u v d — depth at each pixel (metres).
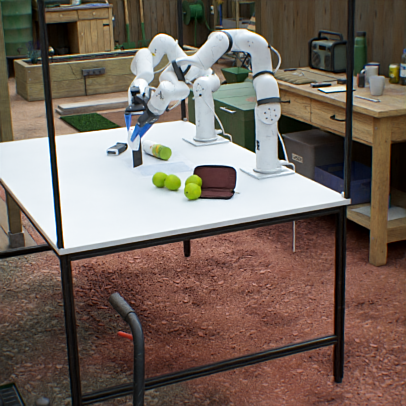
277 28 6.728
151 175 3.776
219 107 6.300
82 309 4.387
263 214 3.219
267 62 3.594
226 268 4.854
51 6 11.478
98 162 4.022
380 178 4.644
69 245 2.961
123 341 4.025
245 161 3.953
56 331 4.151
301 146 5.628
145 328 4.152
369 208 5.109
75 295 4.560
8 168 3.971
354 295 4.436
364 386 3.563
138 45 12.631
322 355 3.832
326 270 4.773
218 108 6.319
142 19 12.576
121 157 4.096
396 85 5.189
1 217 5.853
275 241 5.243
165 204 3.370
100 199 3.461
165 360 3.831
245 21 11.547
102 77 10.183
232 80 9.416
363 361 3.766
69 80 10.030
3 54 4.948
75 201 3.446
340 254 3.424
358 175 5.559
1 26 4.903
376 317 4.180
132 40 12.674
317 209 3.312
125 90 10.341
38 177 3.806
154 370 3.749
